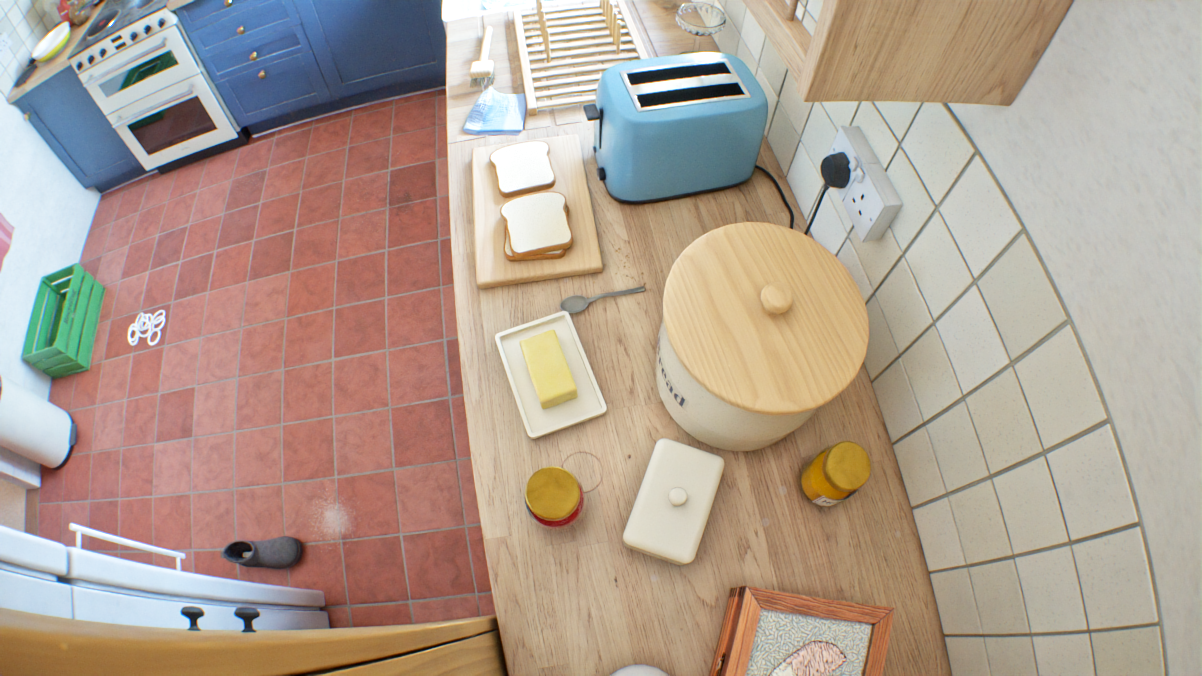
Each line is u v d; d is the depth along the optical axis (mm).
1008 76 410
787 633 612
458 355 1838
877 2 333
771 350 641
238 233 2048
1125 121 315
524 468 780
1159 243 309
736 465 789
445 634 476
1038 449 484
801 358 638
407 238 2035
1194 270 276
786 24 426
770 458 794
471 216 965
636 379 842
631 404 825
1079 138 373
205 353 1807
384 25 1963
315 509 1592
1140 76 283
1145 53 269
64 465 1548
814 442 805
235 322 1867
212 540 1512
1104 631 369
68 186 1888
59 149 1747
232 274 1960
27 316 1578
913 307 698
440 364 1823
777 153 1030
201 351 1810
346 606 1469
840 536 743
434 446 1703
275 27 1781
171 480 1586
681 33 1216
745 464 790
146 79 1676
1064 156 398
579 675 658
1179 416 303
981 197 524
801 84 417
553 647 674
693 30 1039
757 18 468
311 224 2066
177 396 1726
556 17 1210
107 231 2069
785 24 426
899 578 714
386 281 1956
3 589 372
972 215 546
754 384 623
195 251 2010
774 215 982
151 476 1584
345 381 1785
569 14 1215
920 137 606
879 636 598
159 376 1755
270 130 2302
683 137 849
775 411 613
